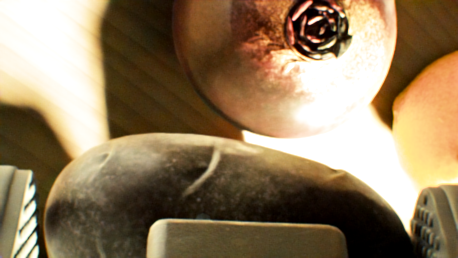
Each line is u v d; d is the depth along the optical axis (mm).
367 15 422
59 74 430
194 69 426
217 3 416
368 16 422
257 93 418
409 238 289
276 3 411
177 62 462
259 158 288
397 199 582
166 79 462
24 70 420
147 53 451
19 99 423
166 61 459
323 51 412
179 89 468
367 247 277
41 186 443
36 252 295
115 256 283
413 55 550
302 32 409
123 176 286
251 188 280
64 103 436
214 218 278
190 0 423
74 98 438
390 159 567
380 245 279
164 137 295
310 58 411
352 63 421
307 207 277
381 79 435
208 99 430
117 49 442
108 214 283
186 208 280
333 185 283
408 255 285
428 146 512
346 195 282
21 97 423
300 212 277
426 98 518
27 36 415
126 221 282
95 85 441
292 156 292
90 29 431
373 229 279
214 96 426
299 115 423
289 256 208
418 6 540
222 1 415
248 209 277
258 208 277
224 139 296
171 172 284
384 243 279
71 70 432
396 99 548
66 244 289
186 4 425
